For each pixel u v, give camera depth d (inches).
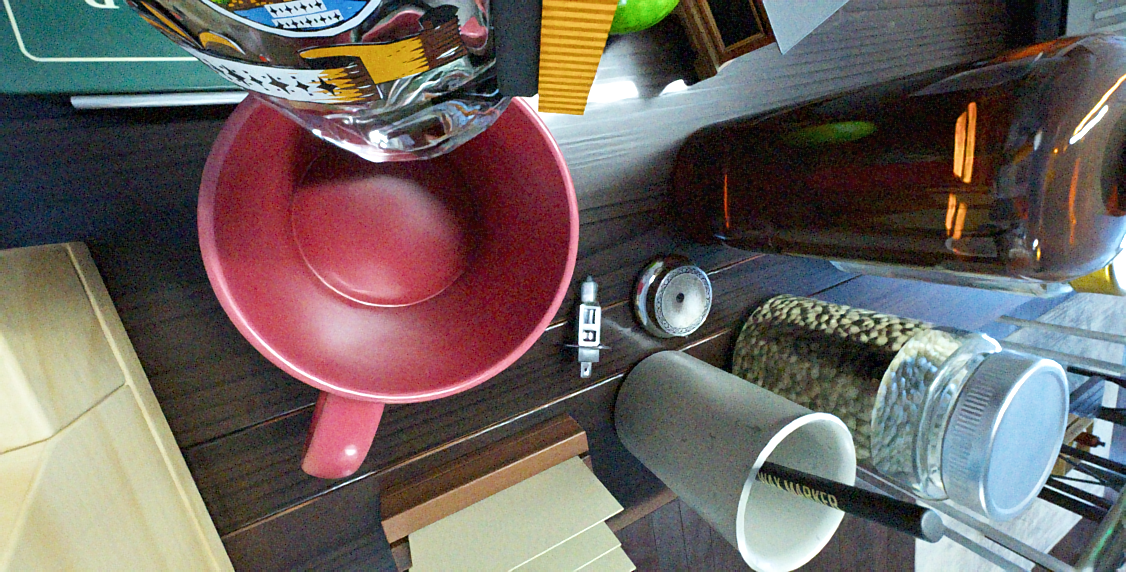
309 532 7.39
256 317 3.49
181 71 5.31
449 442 8.25
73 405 4.69
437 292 7.56
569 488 7.63
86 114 5.53
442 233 7.41
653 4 6.90
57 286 4.95
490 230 7.03
